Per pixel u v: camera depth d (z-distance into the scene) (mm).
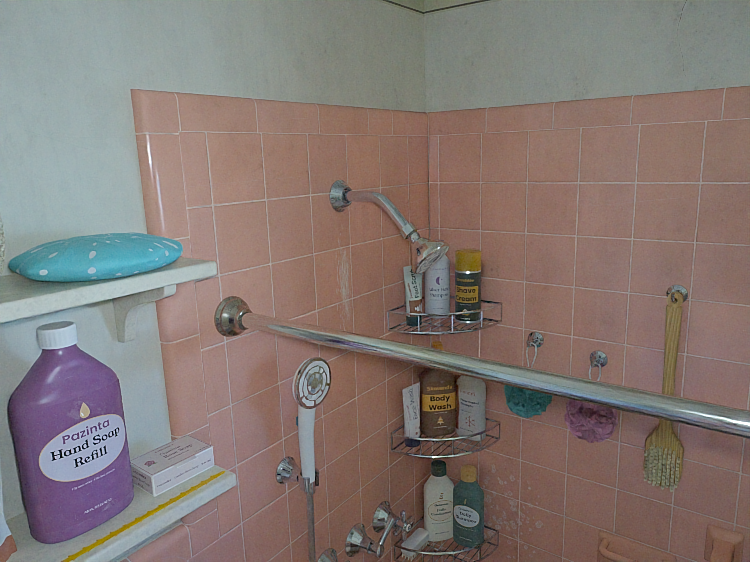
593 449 1277
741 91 996
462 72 1311
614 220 1159
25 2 670
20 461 639
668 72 1072
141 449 852
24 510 726
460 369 680
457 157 1337
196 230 867
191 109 839
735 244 1044
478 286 1312
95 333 777
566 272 1237
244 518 1009
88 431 662
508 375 644
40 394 626
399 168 1287
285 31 998
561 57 1178
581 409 1189
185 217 849
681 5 1040
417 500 1510
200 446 810
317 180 1073
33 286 609
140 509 720
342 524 1248
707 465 1145
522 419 1368
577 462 1306
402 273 1341
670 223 1100
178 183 834
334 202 1107
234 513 988
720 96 1015
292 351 1065
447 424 1415
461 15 1287
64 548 651
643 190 1117
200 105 851
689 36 1042
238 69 925
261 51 959
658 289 1135
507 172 1272
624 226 1150
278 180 993
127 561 839
